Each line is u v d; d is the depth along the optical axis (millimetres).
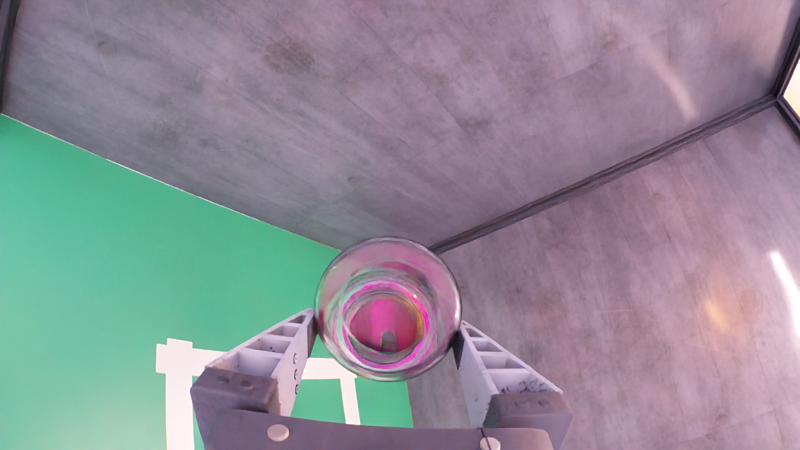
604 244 604
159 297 385
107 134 339
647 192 580
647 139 549
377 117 427
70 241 303
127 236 373
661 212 555
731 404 391
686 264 505
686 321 479
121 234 366
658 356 490
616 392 511
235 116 377
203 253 468
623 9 312
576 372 563
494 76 393
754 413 363
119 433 272
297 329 151
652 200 570
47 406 220
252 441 75
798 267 380
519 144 519
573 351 579
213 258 480
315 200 565
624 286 561
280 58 323
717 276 466
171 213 443
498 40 346
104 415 267
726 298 447
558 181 637
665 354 484
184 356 383
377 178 541
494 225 726
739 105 478
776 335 378
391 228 696
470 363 143
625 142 550
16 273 237
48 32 207
